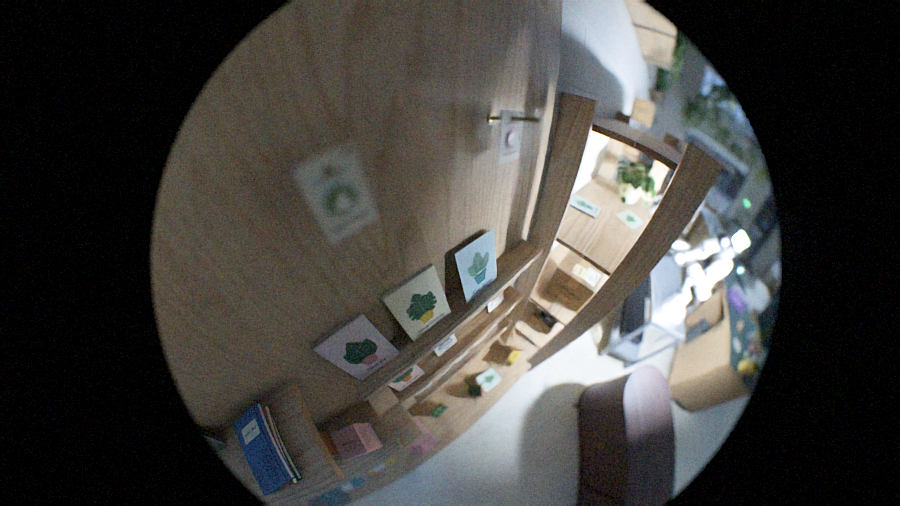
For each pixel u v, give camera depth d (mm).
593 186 898
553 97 296
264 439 121
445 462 1020
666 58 395
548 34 176
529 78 229
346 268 224
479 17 117
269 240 133
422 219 274
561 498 701
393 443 393
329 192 128
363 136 151
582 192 842
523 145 330
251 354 152
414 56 124
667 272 1179
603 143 800
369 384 326
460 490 849
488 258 434
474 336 655
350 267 228
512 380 1093
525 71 214
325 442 330
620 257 562
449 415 958
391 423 659
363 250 230
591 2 145
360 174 140
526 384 1439
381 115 149
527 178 411
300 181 107
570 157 422
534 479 873
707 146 2322
